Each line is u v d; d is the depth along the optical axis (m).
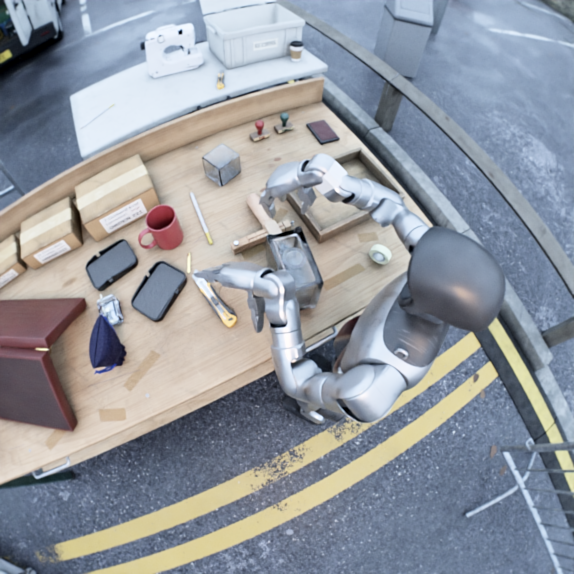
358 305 0.846
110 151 0.877
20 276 0.822
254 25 1.451
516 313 1.678
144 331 0.790
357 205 0.683
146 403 0.724
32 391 0.604
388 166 2.137
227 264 0.749
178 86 1.318
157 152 0.990
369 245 0.914
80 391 0.718
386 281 0.876
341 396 0.502
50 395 0.610
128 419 0.705
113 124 1.212
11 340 0.586
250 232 0.909
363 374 0.504
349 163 1.019
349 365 0.614
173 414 1.253
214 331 0.801
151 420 1.236
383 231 0.935
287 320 0.638
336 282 0.866
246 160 1.010
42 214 0.817
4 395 0.607
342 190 0.636
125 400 0.722
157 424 1.232
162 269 0.839
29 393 0.606
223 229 0.909
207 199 0.946
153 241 0.858
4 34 2.365
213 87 1.315
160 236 0.811
